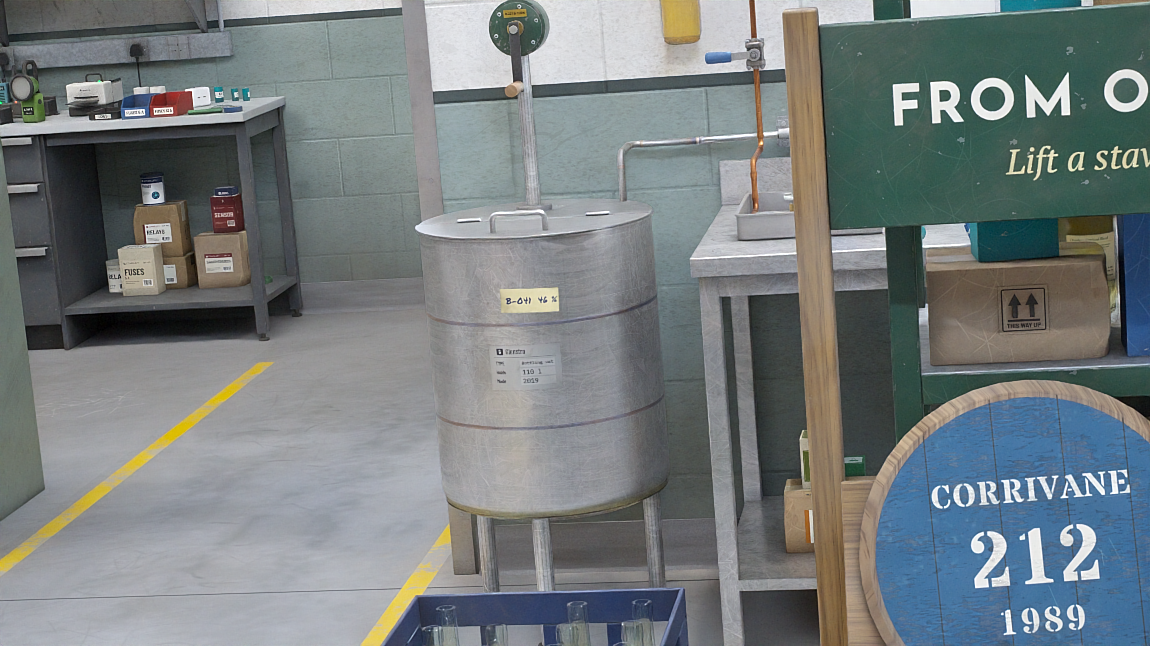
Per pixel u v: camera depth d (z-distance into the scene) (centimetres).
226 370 833.4
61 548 621.6
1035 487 272.1
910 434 275.4
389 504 638.9
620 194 525.4
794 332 545.6
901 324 291.6
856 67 275.7
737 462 553.9
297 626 540.7
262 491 663.3
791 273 474.7
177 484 678.8
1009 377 291.0
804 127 277.0
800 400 548.6
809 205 278.8
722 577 489.5
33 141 877.2
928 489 274.1
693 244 545.1
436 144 549.4
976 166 275.9
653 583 534.9
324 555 595.6
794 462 551.8
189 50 911.5
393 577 572.3
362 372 811.7
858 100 276.5
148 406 785.1
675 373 551.9
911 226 289.0
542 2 539.2
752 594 537.4
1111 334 306.1
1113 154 273.2
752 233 486.7
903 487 274.6
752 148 538.6
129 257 904.0
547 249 488.8
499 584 542.8
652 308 508.2
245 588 573.1
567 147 545.1
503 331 493.2
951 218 277.6
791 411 549.5
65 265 894.1
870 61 275.3
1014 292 292.9
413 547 596.4
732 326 547.6
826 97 277.0
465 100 546.5
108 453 723.4
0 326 659.4
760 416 550.9
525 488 499.1
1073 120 273.1
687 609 530.4
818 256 279.9
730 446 485.1
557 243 488.9
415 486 655.4
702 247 484.0
